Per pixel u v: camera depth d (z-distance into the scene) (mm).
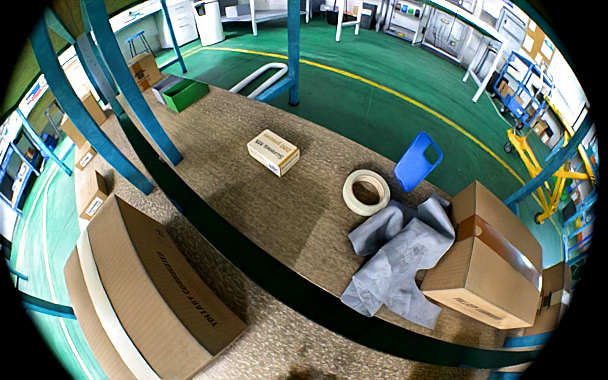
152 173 620
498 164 678
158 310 121
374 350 201
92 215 312
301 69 1111
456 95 1131
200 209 541
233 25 2501
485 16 981
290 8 464
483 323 165
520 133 1000
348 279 285
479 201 227
